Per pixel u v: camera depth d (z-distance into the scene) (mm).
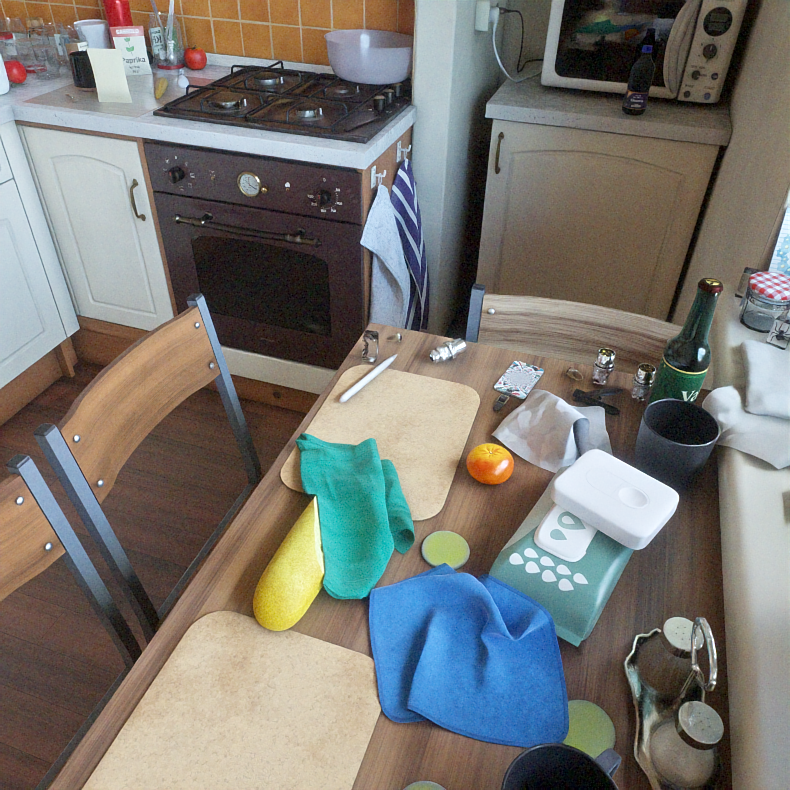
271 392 2155
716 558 807
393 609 738
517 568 731
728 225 1494
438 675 679
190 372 1135
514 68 2348
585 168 1919
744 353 973
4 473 1931
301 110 1715
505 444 943
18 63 1896
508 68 2354
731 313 1082
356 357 1114
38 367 2181
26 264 1978
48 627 1553
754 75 1594
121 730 633
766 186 1202
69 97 1850
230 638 708
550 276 2145
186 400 2202
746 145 1493
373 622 727
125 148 1779
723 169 1747
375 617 731
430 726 645
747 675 606
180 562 1702
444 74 1781
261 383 2149
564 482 786
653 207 1921
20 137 1869
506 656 701
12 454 1992
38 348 2091
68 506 1839
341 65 2046
